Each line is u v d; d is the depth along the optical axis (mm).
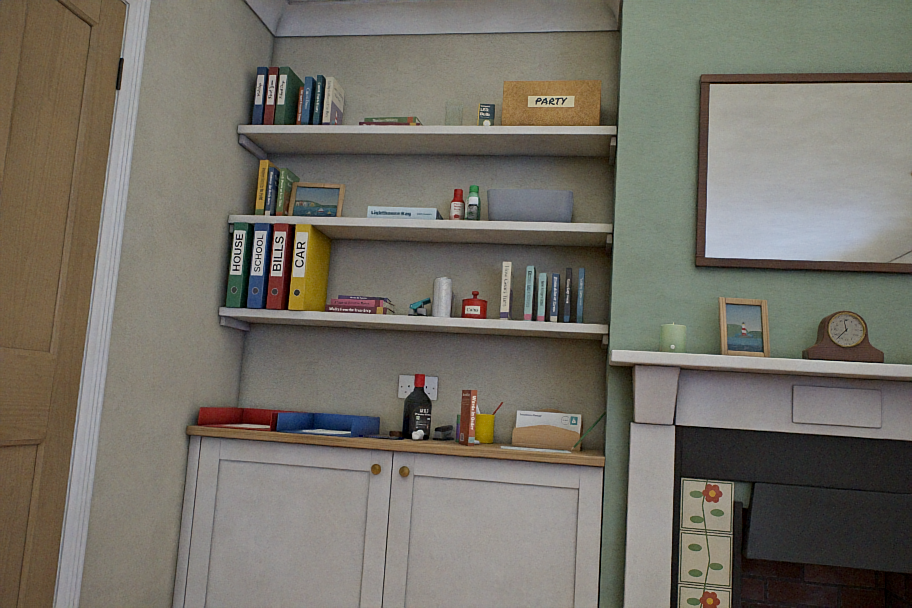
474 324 2625
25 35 1813
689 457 2318
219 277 2786
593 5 2901
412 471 2482
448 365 2865
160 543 2471
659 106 2497
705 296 2395
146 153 2302
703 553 2285
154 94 2330
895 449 2228
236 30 2834
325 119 2882
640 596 2265
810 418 2254
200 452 2609
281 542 2531
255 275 2766
